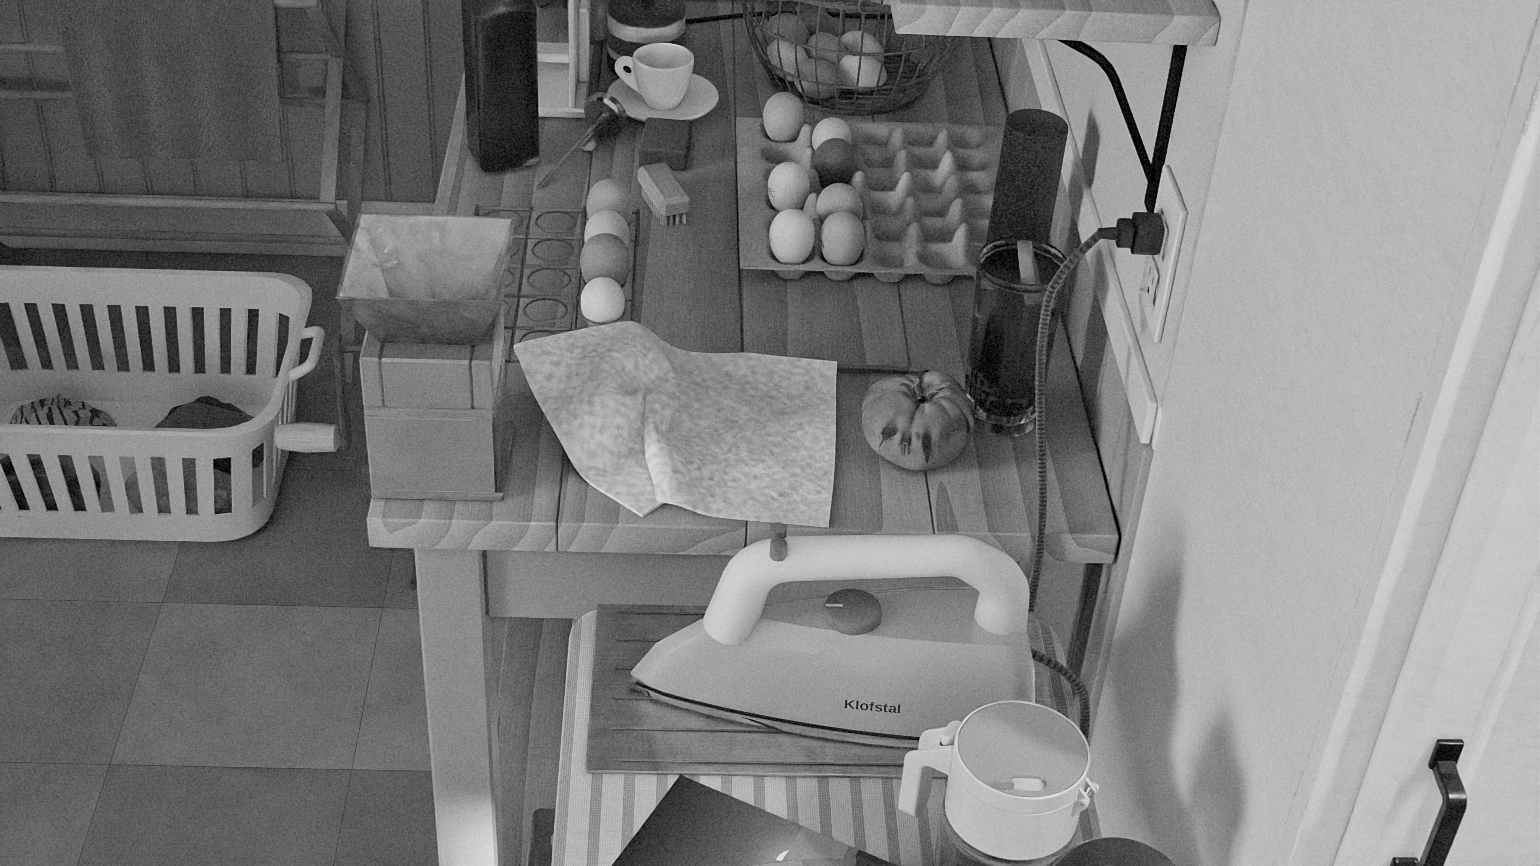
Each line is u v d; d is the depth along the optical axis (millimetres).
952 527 1554
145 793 2410
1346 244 1061
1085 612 1687
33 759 2444
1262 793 1184
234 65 2740
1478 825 1097
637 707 1372
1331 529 1074
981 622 1344
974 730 1198
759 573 1305
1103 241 1637
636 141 2031
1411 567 993
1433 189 940
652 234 1886
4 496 2703
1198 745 1328
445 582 1606
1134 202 1544
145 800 2401
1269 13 1208
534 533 1538
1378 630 1020
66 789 2408
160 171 3314
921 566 1305
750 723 1362
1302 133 1139
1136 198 1538
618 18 2103
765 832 1290
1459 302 905
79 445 2636
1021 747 1189
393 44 3184
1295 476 1138
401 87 3231
